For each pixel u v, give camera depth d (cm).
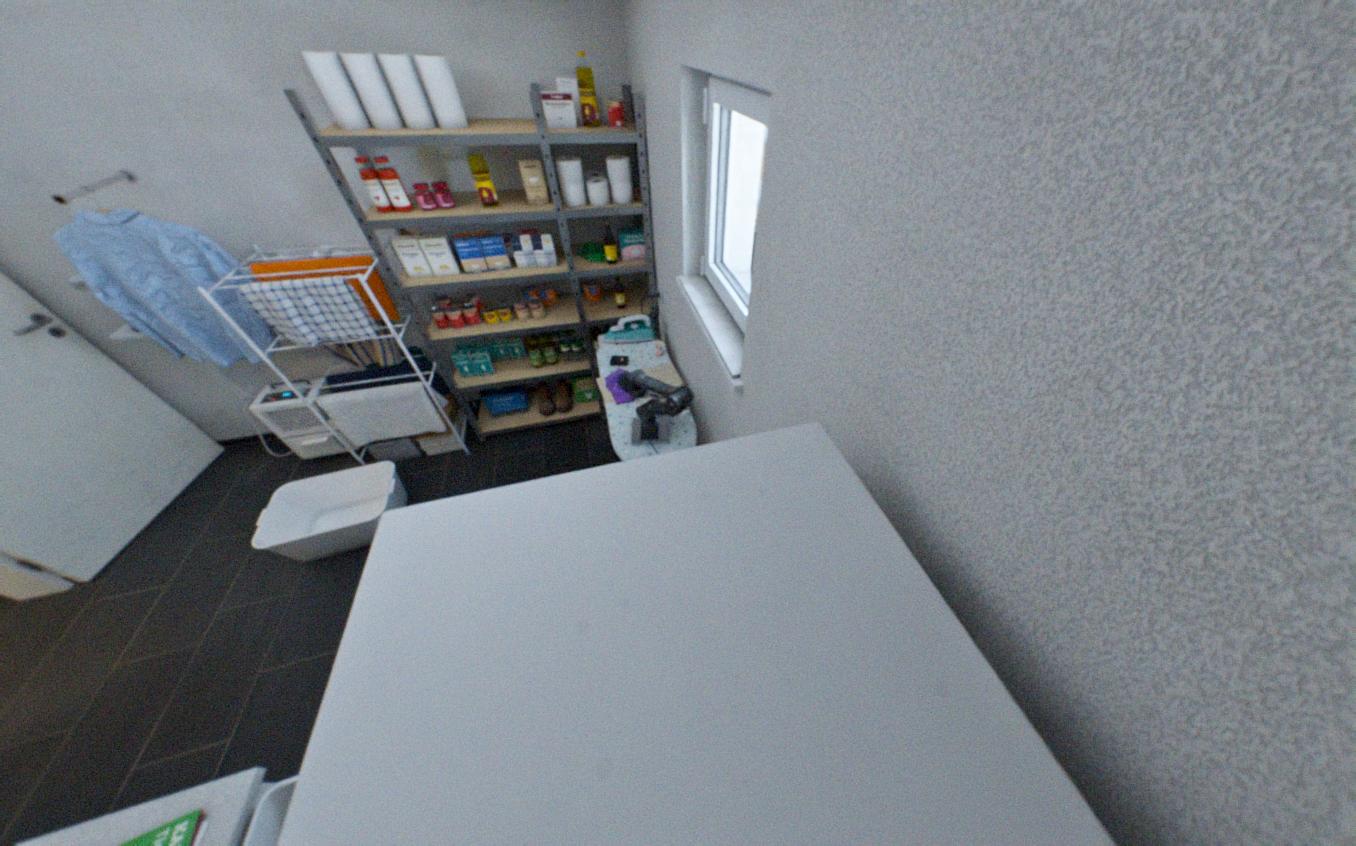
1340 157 21.0
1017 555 43.4
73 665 178.7
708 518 48.7
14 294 184.3
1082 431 35.1
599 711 34.7
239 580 207.8
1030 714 45.5
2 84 150.5
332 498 234.9
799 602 42.0
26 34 145.0
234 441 269.2
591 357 261.7
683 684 36.3
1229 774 29.9
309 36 164.3
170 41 155.1
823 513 49.9
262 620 194.7
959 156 41.3
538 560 44.1
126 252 172.6
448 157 203.4
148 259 176.6
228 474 254.4
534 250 215.8
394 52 174.1
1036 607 42.4
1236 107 24.0
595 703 35.0
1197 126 25.6
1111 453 33.3
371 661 36.7
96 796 149.7
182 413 248.3
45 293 192.9
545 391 291.4
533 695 35.3
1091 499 35.4
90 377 207.2
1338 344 22.1
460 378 254.7
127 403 220.9
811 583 43.5
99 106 160.5
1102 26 29.0
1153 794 35.0
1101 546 35.4
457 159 205.0
